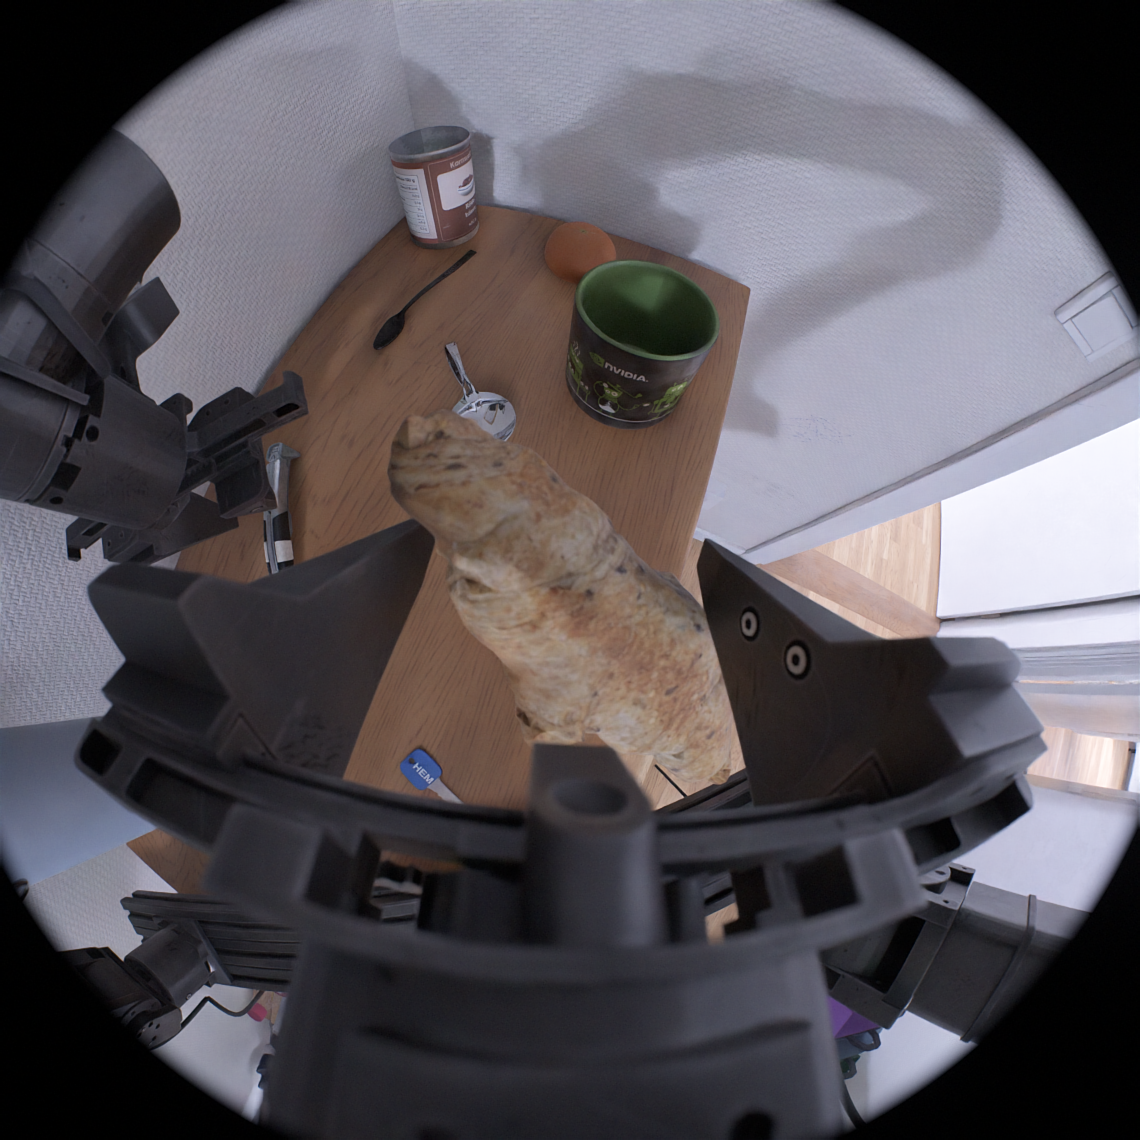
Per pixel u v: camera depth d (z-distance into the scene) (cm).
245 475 14.6
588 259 27.0
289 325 28.4
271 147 14.6
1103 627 45.2
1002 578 86.5
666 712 10.9
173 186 10.4
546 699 10.3
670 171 25.5
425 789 23.5
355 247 30.3
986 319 21.3
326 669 6.7
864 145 14.8
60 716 14.4
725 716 12.0
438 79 19.2
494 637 9.4
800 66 11.1
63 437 6.0
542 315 30.1
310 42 9.3
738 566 9.2
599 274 21.1
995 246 14.6
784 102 14.7
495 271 30.8
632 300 24.5
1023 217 10.4
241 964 16.3
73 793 8.1
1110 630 42.6
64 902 10.3
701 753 11.8
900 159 14.0
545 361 29.2
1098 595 47.5
